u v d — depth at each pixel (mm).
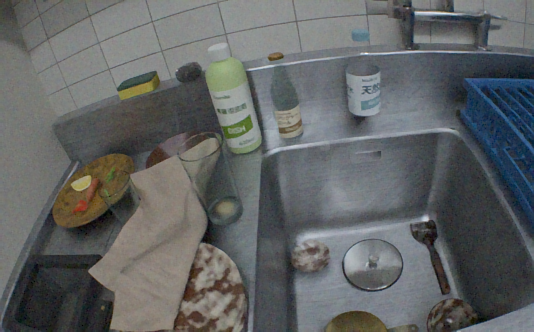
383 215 783
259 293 434
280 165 673
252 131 628
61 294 558
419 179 704
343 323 585
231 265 408
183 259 412
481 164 514
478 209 535
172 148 644
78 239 553
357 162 668
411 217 775
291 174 695
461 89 623
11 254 504
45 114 667
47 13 514
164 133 709
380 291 661
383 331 535
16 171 554
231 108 579
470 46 578
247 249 476
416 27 588
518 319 296
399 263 695
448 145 623
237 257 467
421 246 722
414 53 575
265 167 638
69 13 529
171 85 634
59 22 539
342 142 640
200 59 649
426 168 682
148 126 694
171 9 564
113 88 681
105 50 611
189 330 357
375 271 691
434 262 668
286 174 693
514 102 507
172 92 638
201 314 373
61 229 586
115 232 550
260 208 543
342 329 593
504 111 601
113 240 535
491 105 480
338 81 628
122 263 485
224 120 601
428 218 766
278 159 662
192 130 706
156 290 395
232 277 397
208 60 652
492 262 480
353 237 785
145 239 518
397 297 640
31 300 458
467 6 534
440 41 604
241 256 468
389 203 756
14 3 465
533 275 342
